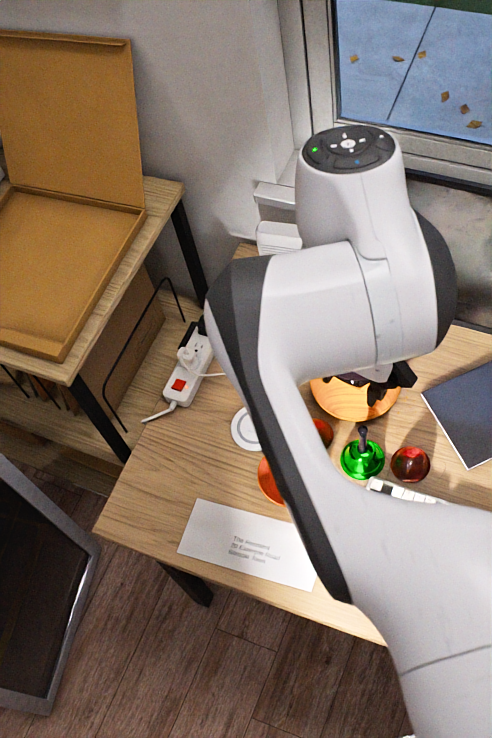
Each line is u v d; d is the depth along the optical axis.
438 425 1.274
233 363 0.486
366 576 0.392
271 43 1.168
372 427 1.291
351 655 1.763
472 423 1.255
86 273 1.362
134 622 1.884
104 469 2.012
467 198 0.912
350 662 1.754
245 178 1.405
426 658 0.360
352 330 0.484
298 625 1.823
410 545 0.385
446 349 1.354
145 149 1.446
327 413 1.319
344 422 1.304
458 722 0.336
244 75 1.176
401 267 0.482
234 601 1.880
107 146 1.344
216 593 1.898
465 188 0.897
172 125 1.353
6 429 2.087
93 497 2.096
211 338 0.509
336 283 0.483
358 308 0.480
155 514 1.260
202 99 1.263
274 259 0.508
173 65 1.217
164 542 1.230
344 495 0.416
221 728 1.710
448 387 1.299
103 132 1.328
